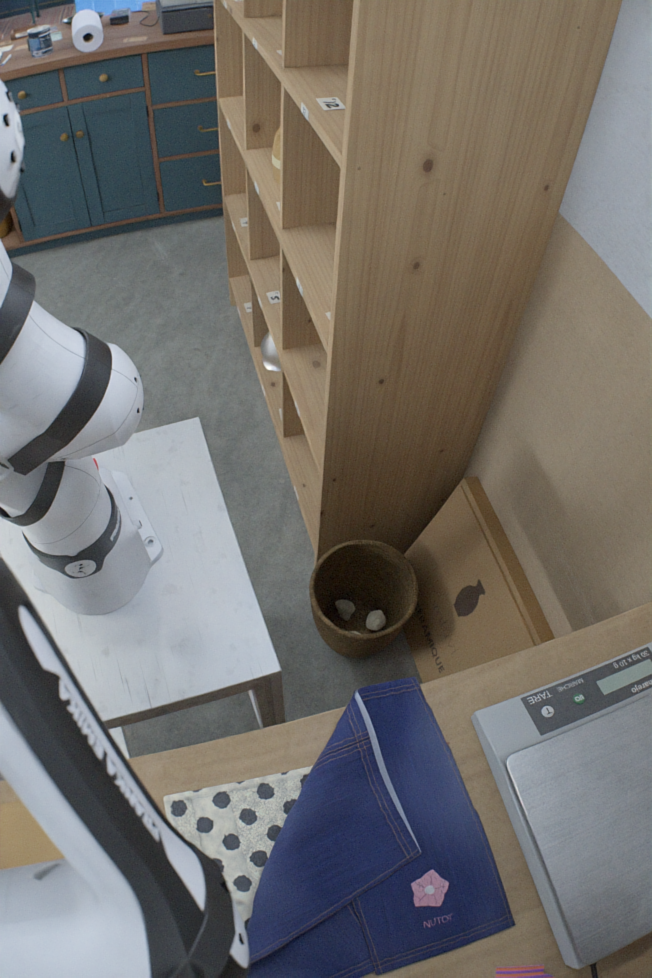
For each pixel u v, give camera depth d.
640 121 0.674
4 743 0.185
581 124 0.773
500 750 0.668
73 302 2.351
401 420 1.255
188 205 2.587
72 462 0.627
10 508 0.580
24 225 2.374
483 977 0.552
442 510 1.498
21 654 0.192
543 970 0.553
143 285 2.421
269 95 1.345
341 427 1.215
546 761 0.648
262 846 0.629
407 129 0.725
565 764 0.646
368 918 0.585
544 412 1.107
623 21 0.625
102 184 2.364
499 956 0.567
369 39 0.607
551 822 0.608
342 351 1.040
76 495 0.619
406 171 0.780
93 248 2.561
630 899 0.554
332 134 0.797
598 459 0.976
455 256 0.933
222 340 2.259
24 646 0.196
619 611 0.993
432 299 0.999
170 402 2.080
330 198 1.222
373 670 1.615
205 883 0.241
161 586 0.806
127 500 0.866
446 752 0.701
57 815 0.194
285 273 1.354
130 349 2.212
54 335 0.473
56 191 2.310
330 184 1.193
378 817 0.652
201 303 2.370
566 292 0.951
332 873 0.609
